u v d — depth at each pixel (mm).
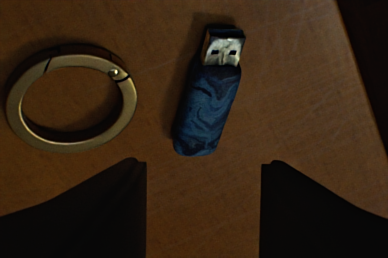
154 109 298
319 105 313
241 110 307
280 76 299
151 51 280
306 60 297
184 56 285
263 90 302
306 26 287
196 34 279
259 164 328
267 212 93
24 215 73
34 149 299
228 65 282
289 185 88
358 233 68
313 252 66
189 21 275
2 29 263
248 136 316
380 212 364
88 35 271
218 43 275
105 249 74
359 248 64
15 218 72
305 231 71
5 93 276
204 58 278
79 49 270
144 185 103
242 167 327
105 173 93
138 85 289
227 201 338
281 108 310
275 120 314
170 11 271
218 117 294
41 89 281
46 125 292
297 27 286
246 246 360
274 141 321
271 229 90
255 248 362
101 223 73
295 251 74
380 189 353
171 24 275
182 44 281
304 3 280
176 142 301
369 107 320
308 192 85
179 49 282
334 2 283
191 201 334
